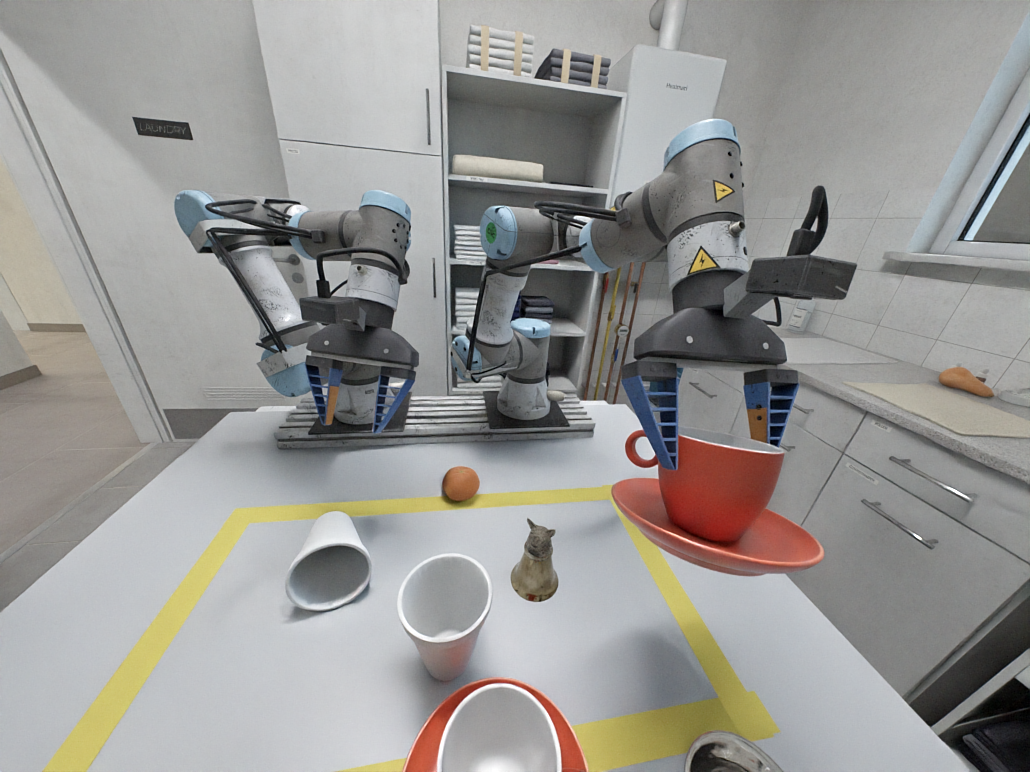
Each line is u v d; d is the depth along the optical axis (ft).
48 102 4.432
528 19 5.153
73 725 1.055
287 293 1.886
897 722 1.199
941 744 1.154
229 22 4.333
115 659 1.212
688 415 5.692
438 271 4.925
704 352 0.930
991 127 3.956
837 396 3.443
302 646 1.286
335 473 2.146
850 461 3.374
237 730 1.069
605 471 2.344
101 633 1.280
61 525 4.867
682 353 0.916
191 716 1.091
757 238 6.636
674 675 1.282
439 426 2.464
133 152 4.750
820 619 1.513
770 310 6.389
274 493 1.963
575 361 6.793
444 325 5.277
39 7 4.078
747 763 0.762
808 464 3.774
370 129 4.108
